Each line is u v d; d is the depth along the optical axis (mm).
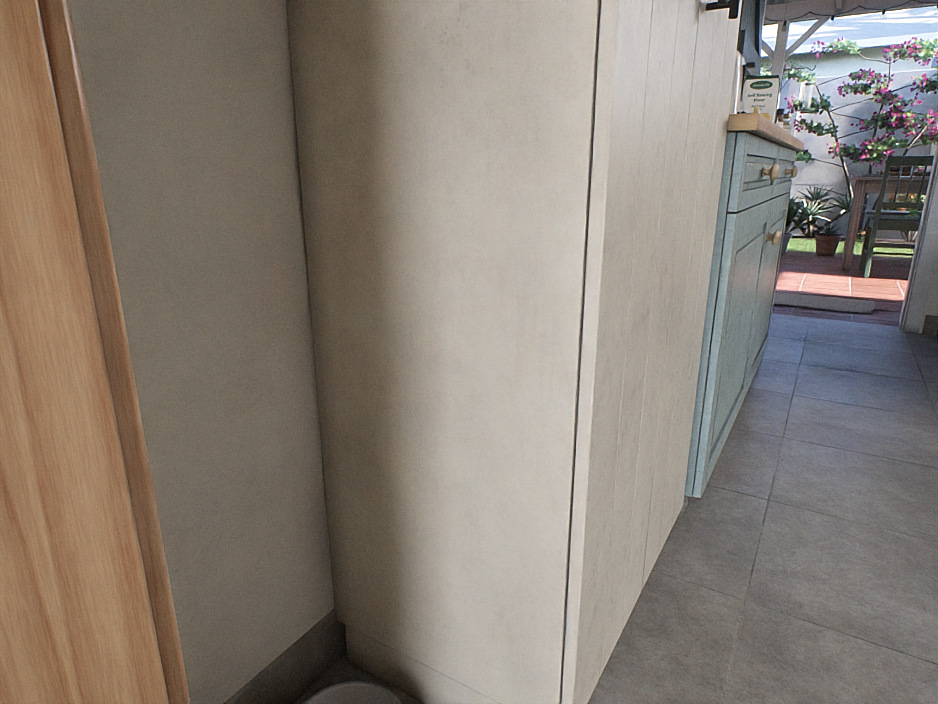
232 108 693
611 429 726
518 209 635
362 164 729
